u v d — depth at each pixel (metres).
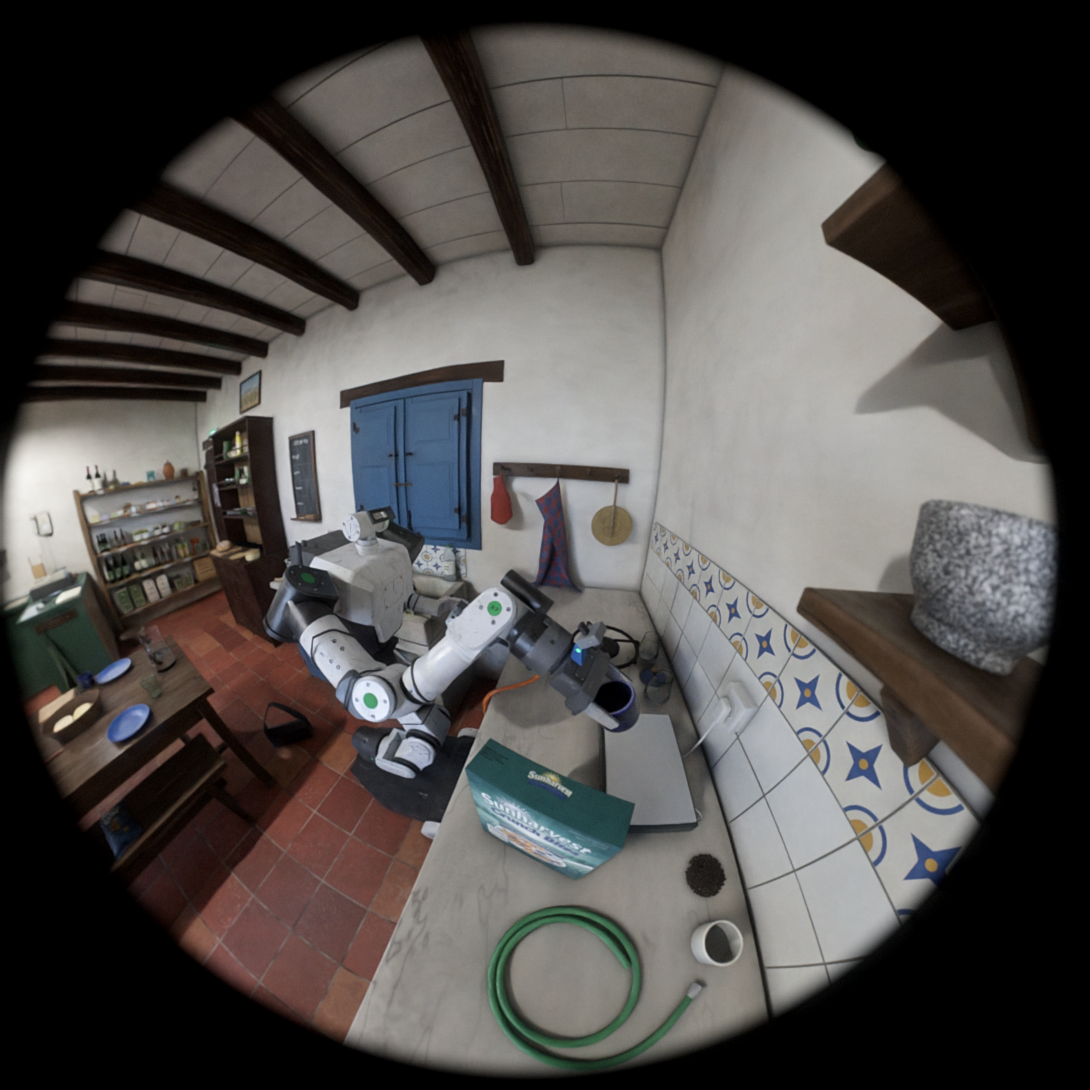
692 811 0.312
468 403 1.242
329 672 0.349
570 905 0.206
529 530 1.415
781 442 0.364
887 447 0.149
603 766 0.445
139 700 0.325
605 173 0.418
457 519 1.413
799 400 0.297
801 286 0.204
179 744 0.614
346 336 1.225
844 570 0.228
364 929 0.306
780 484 0.378
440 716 0.831
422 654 1.149
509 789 0.224
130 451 1.027
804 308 0.219
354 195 0.382
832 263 0.125
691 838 0.285
